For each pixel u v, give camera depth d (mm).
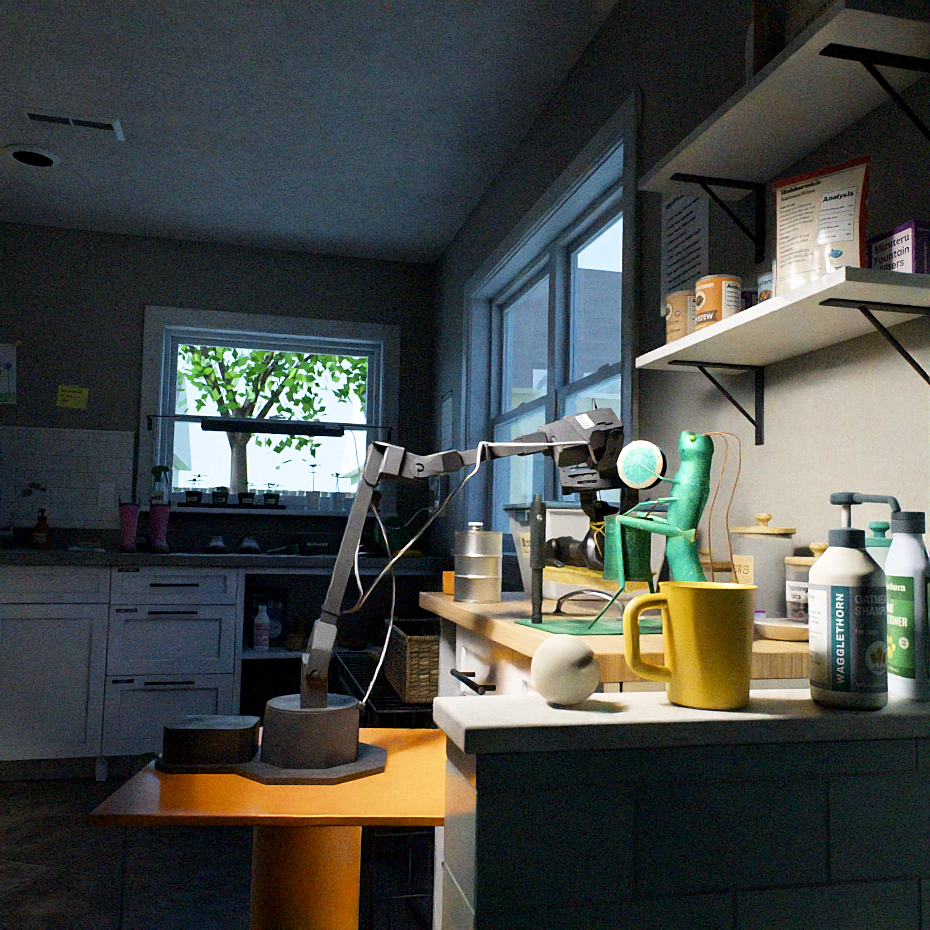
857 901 841
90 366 4152
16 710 3452
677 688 859
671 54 1998
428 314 4568
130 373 4193
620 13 2295
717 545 1718
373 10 2375
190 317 4263
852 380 1351
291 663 4088
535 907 766
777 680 991
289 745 1118
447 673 1824
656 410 1999
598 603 1624
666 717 804
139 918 2299
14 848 2781
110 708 3526
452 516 3967
